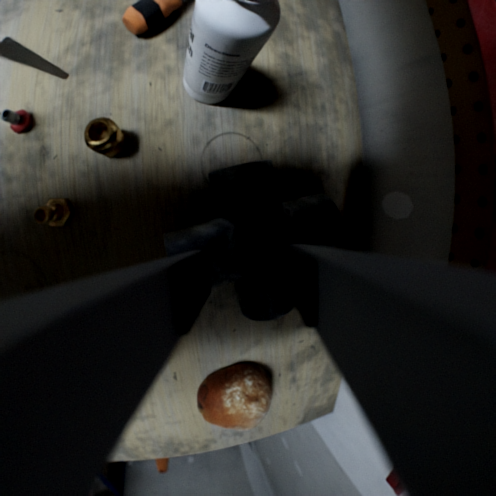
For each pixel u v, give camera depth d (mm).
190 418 295
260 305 185
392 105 212
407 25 151
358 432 308
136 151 211
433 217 193
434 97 158
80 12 154
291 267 62
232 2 86
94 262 221
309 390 342
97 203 211
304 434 513
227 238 167
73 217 207
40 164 186
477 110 109
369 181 277
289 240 183
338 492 337
